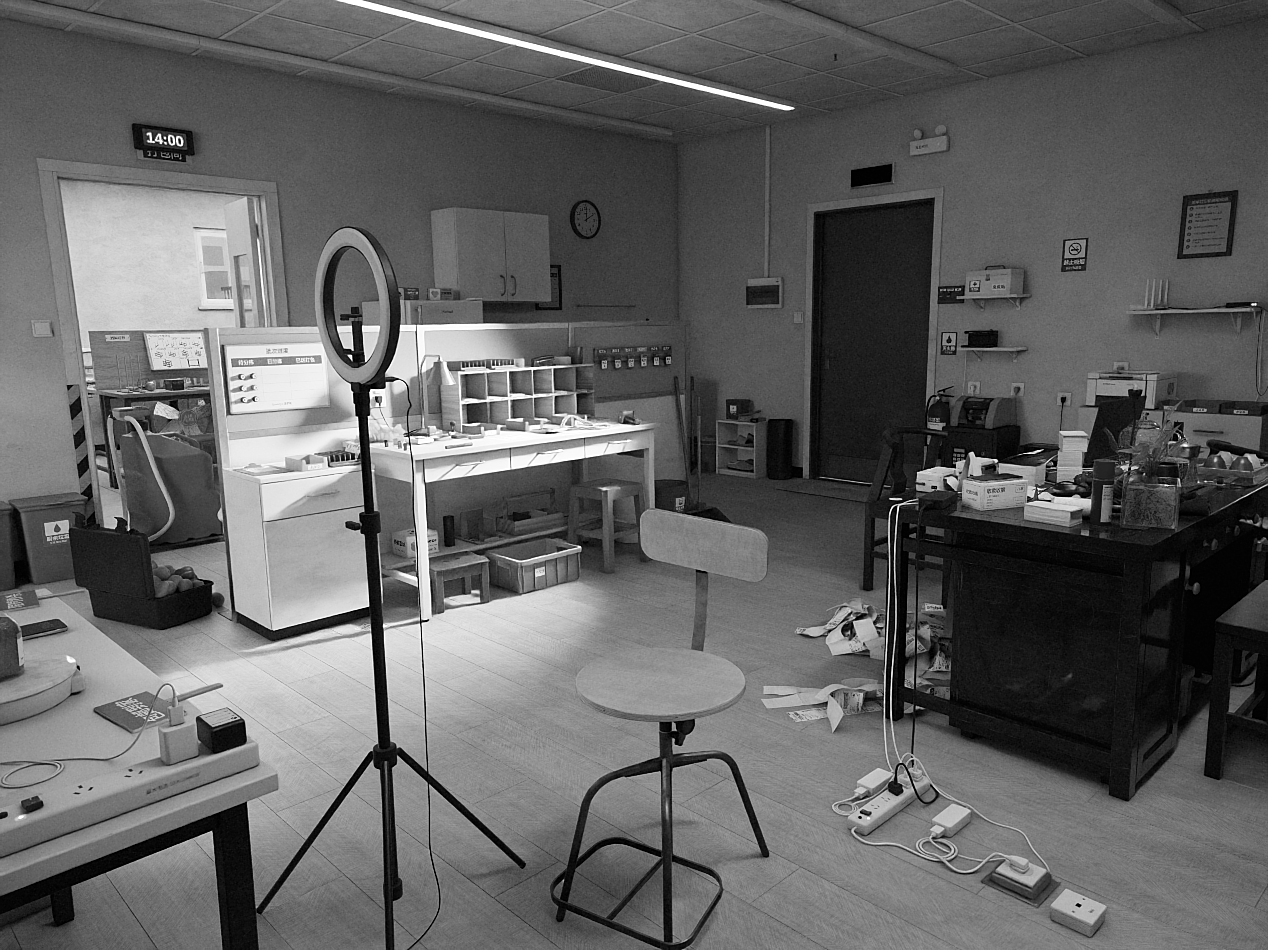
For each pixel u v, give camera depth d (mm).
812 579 4590
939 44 5204
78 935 2033
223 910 1194
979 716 2773
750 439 7548
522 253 6553
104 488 7508
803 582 4540
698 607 2197
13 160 4701
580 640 3773
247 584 3921
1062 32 5058
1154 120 5349
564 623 3987
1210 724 2598
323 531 3885
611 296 7612
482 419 4690
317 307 1840
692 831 2367
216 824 1165
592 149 7297
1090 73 5556
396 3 4318
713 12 4568
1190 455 2997
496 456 4193
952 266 6314
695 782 2613
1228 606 3225
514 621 4025
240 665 3576
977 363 6275
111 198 9417
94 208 9324
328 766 2751
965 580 2780
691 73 5685
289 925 2039
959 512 2710
